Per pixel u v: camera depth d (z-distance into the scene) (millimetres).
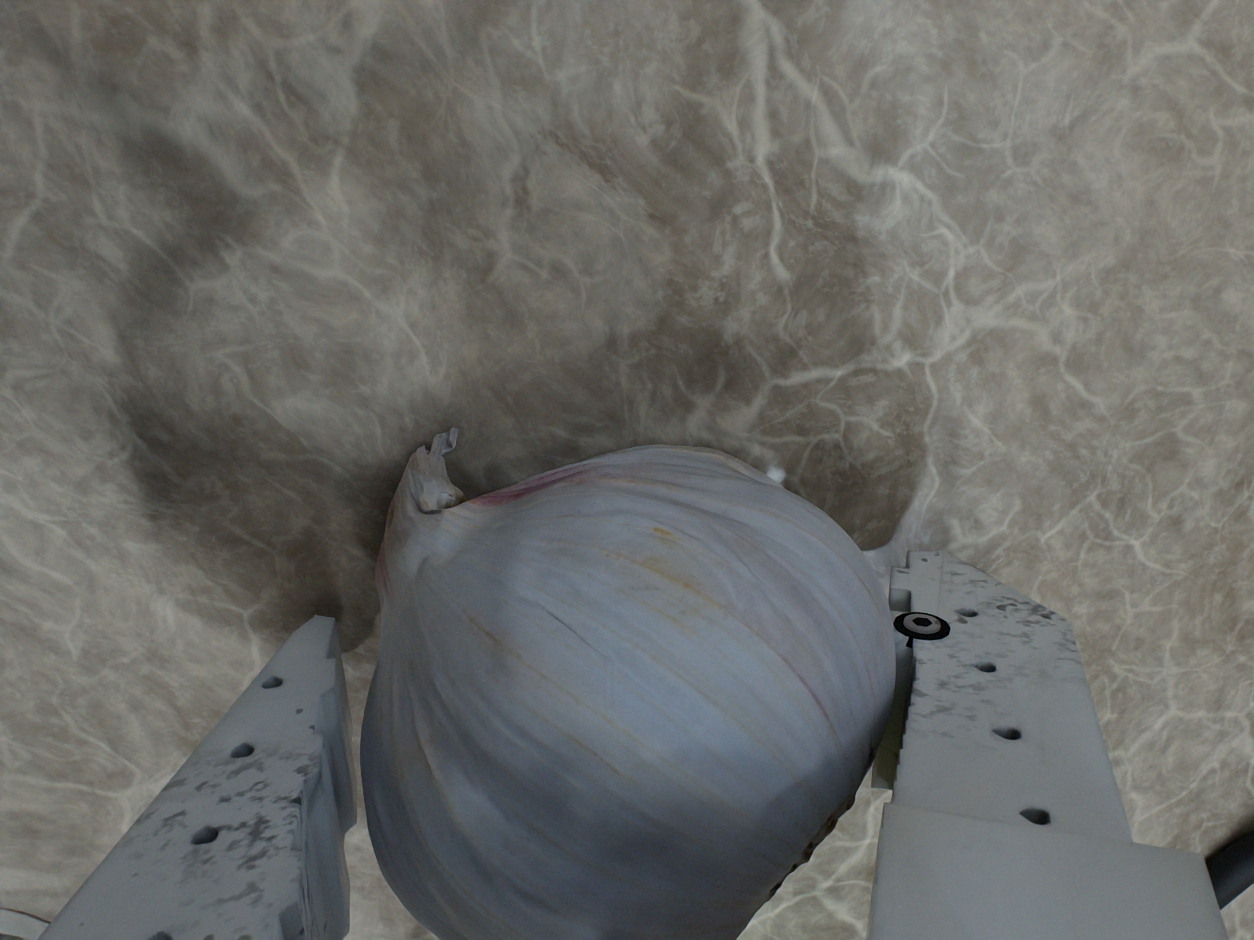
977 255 115
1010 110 108
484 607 83
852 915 157
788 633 80
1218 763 159
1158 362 125
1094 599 140
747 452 120
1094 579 138
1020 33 105
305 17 92
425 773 83
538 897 78
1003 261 116
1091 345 123
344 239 101
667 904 81
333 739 96
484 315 107
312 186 98
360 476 112
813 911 155
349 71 95
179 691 119
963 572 110
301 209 99
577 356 111
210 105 94
